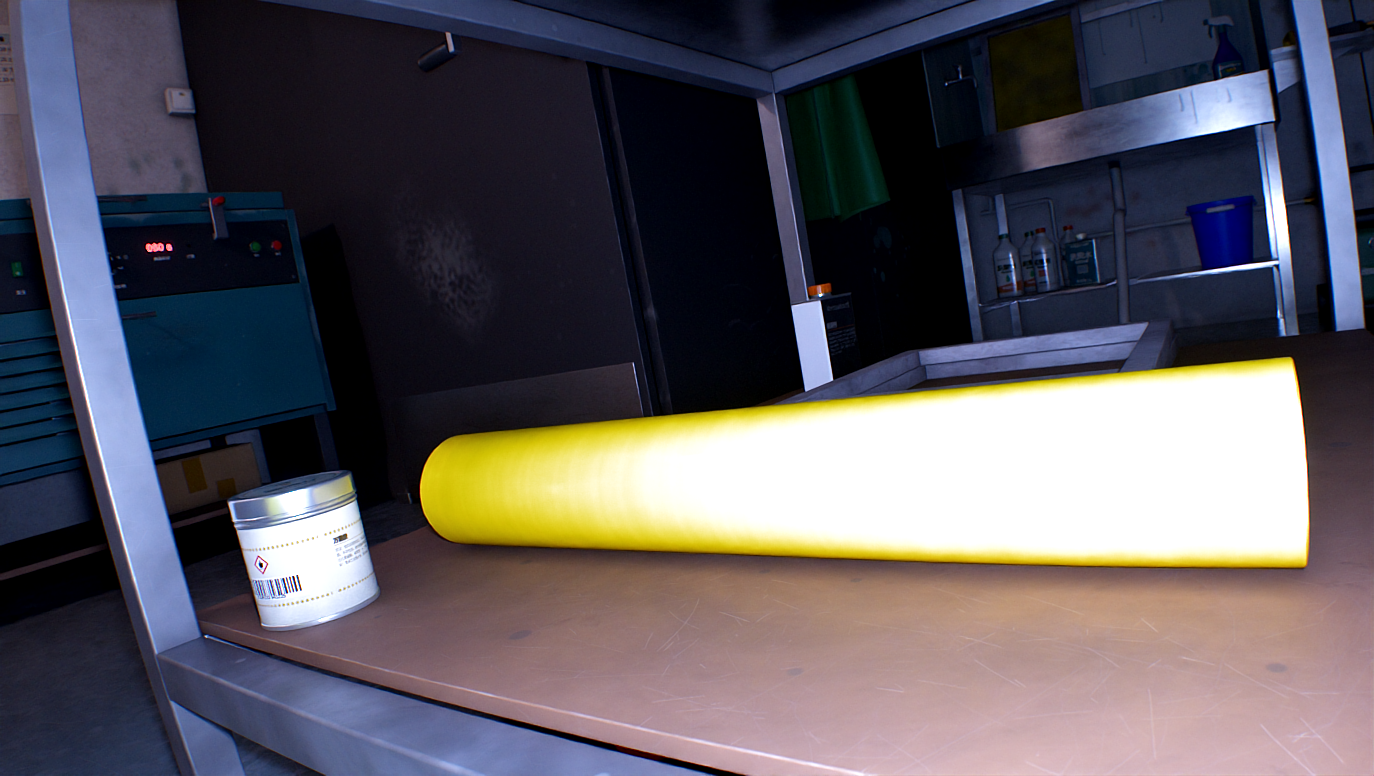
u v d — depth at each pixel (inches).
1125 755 9.65
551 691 14.79
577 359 68.09
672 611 17.84
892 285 105.26
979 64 127.83
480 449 25.40
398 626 20.16
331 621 21.53
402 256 79.11
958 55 122.29
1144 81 114.55
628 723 13.05
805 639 15.09
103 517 22.69
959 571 17.10
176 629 23.13
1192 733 9.76
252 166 95.85
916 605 15.73
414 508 83.09
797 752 11.30
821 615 16.10
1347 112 101.06
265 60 89.81
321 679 18.54
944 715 11.54
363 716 16.09
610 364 66.03
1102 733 10.24
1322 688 9.95
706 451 19.63
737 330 73.90
